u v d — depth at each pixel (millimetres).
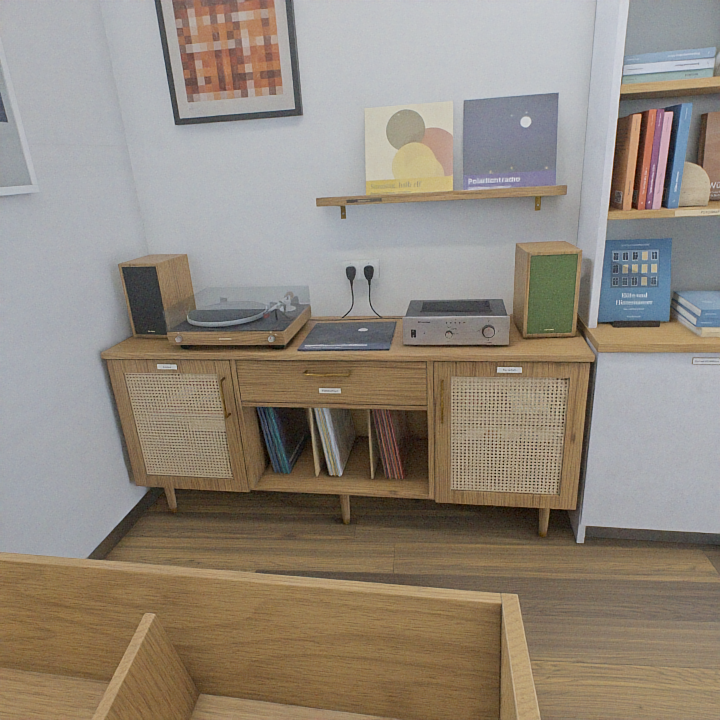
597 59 1675
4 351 1554
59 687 660
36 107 1666
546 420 1741
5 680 674
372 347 1784
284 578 606
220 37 1905
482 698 572
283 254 2171
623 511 1826
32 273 1654
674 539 1896
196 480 2068
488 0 1747
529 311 1764
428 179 1919
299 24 1867
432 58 1833
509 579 1780
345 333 1948
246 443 1967
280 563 1916
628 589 1710
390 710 595
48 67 1714
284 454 2096
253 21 1869
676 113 1566
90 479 1921
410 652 580
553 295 1739
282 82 1923
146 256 2102
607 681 1421
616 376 1666
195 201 2156
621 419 1712
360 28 1839
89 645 657
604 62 1593
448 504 2182
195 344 1872
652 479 1766
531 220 1962
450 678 576
